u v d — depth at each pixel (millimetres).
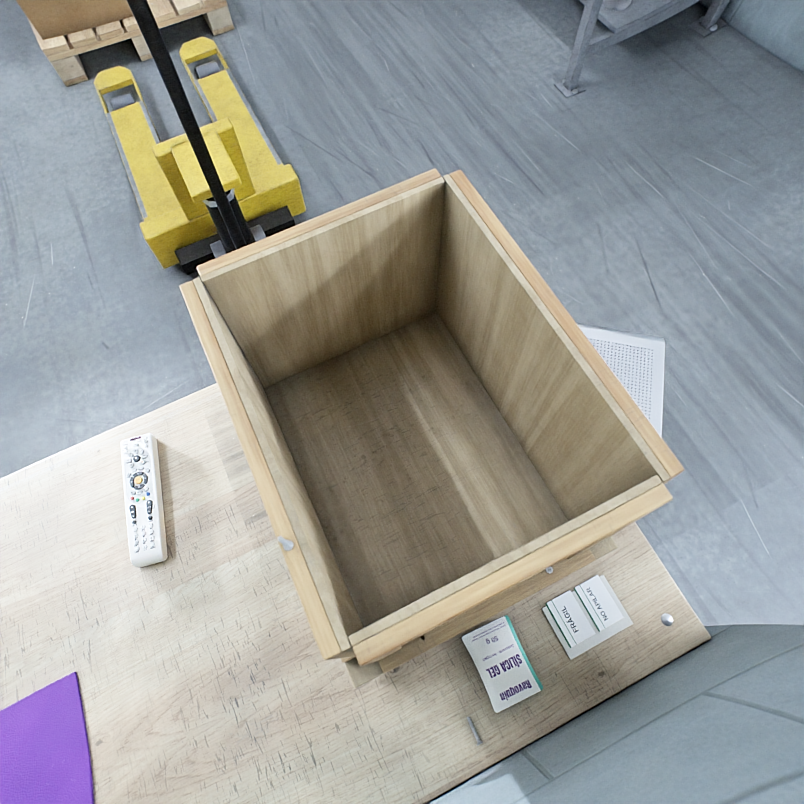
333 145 2141
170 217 1772
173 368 1768
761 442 1539
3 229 2074
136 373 1769
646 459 543
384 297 870
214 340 631
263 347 838
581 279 1808
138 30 2345
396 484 854
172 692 813
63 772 777
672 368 1653
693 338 1690
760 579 1391
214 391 1021
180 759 775
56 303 1909
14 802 772
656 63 2220
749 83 2126
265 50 2422
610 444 598
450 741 763
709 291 1757
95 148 2229
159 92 2350
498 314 732
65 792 768
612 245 1857
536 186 1987
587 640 804
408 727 774
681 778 465
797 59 2114
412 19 2447
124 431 998
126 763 778
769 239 1826
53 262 1989
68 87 2402
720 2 2195
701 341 1684
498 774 703
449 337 958
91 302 1900
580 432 654
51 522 935
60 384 1771
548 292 629
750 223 1858
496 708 768
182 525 919
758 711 519
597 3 1897
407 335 965
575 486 735
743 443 1541
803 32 2087
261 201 1821
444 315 948
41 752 789
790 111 2047
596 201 1941
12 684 833
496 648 794
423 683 797
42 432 1703
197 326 641
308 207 2016
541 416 742
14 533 931
